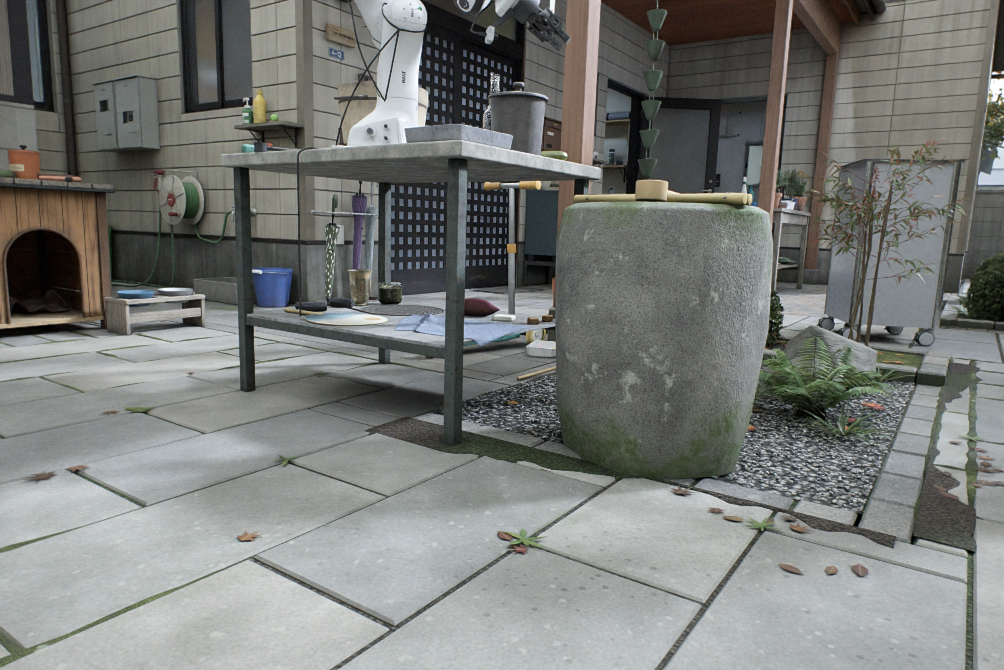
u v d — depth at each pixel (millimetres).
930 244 3186
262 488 1280
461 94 5144
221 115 4348
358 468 1397
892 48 6805
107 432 1579
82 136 5414
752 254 1349
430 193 4931
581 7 2747
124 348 2591
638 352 1336
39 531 1076
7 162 3226
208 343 2753
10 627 824
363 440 1578
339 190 4179
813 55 7216
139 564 984
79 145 5459
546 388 2173
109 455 1429
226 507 1190
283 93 3985
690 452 1369
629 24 7147
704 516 1214
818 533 1158
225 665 767
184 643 804
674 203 1325
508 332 1749
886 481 1419
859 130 7051
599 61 6703
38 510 1152
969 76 6477
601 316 1366
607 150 8699
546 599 925
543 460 1474
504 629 853
